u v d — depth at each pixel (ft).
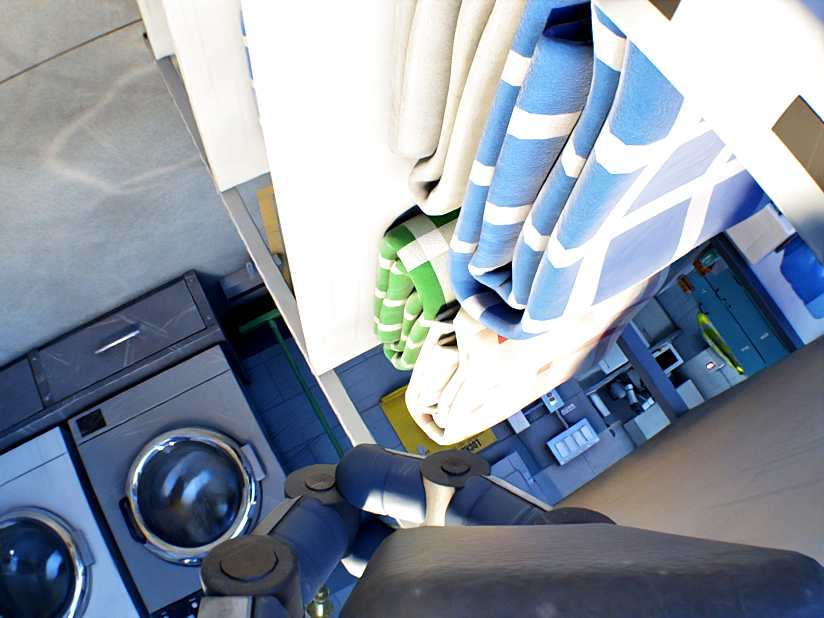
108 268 6.098
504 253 1.446
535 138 1.071
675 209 1.325
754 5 0.250
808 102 0.249
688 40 0.296
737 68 0.277
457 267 1.624
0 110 3.798
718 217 1.462
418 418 2.908
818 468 0.793
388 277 2.334
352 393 8.761
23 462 6.133
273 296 3.302
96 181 4.986
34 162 4.388
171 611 5.647
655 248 1.389
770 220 8.403
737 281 14.918
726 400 2.427
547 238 1.273
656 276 2.272
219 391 6.662
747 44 0.265
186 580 5.808
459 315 1.963
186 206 6.001
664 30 0.308
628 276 1.402
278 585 0.371
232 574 0.375
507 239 1.381
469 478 0.439
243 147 3.300
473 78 1.134
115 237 5.758
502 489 0.424
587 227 1.074
